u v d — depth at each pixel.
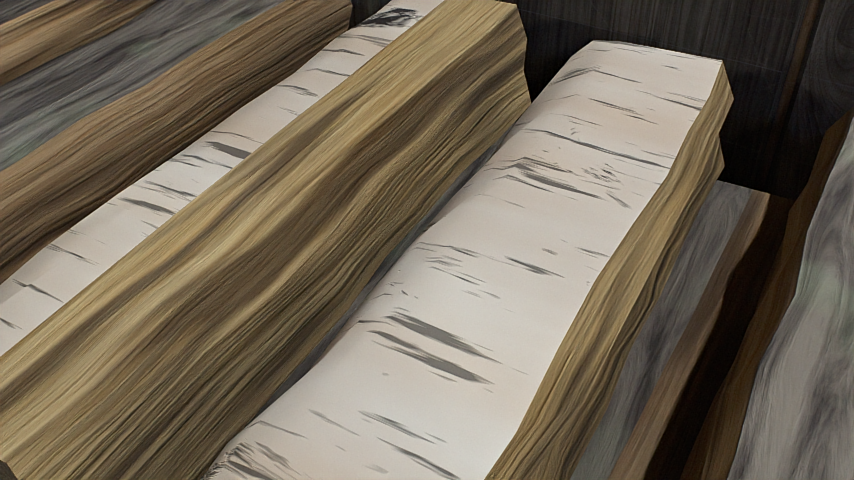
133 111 0.407
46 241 0.388
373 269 0.400
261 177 0.349
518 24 0.480
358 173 0.371
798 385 0.260
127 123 0.405
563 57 0.537
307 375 0.270
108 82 0.414
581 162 0.354
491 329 0.280
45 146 0.372
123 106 0.403
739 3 0.458
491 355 0.271
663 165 0.352
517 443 0.250
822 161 0.384
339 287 0.374
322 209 0.348
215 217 0.329
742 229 0.423
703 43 0.483
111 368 0.269
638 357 0.358
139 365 0.277
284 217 0.331
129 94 0.405
